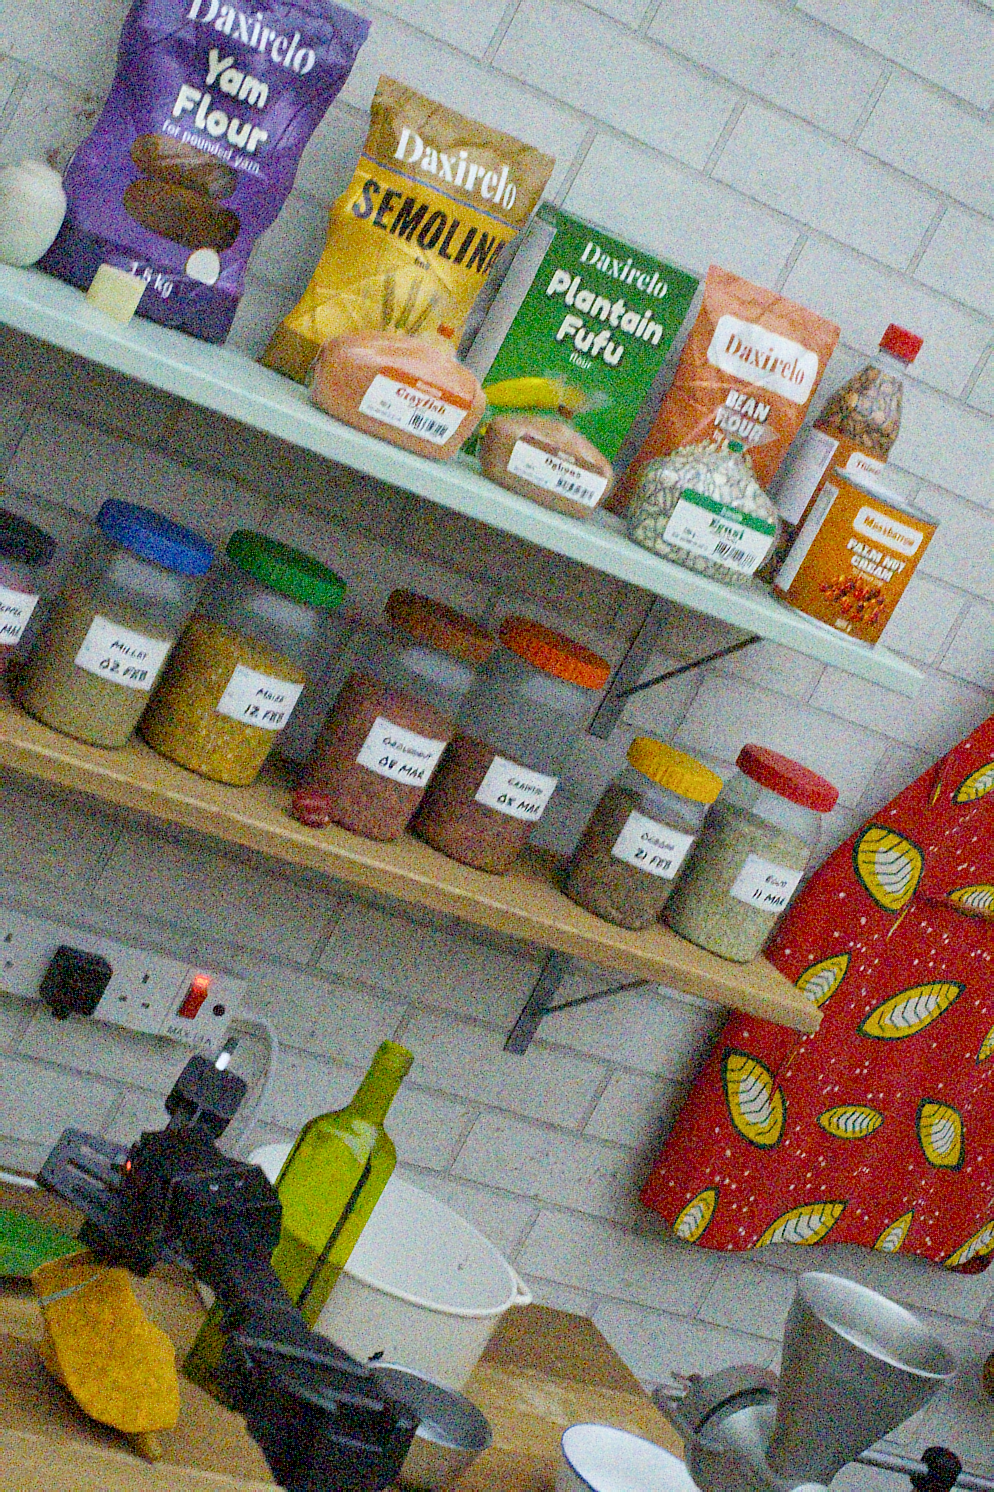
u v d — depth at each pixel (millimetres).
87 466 2523
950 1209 3115
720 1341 3151
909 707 2937
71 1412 2375
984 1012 3021
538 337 2552
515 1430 2734
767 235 2683
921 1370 2467
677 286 2581
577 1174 2998
